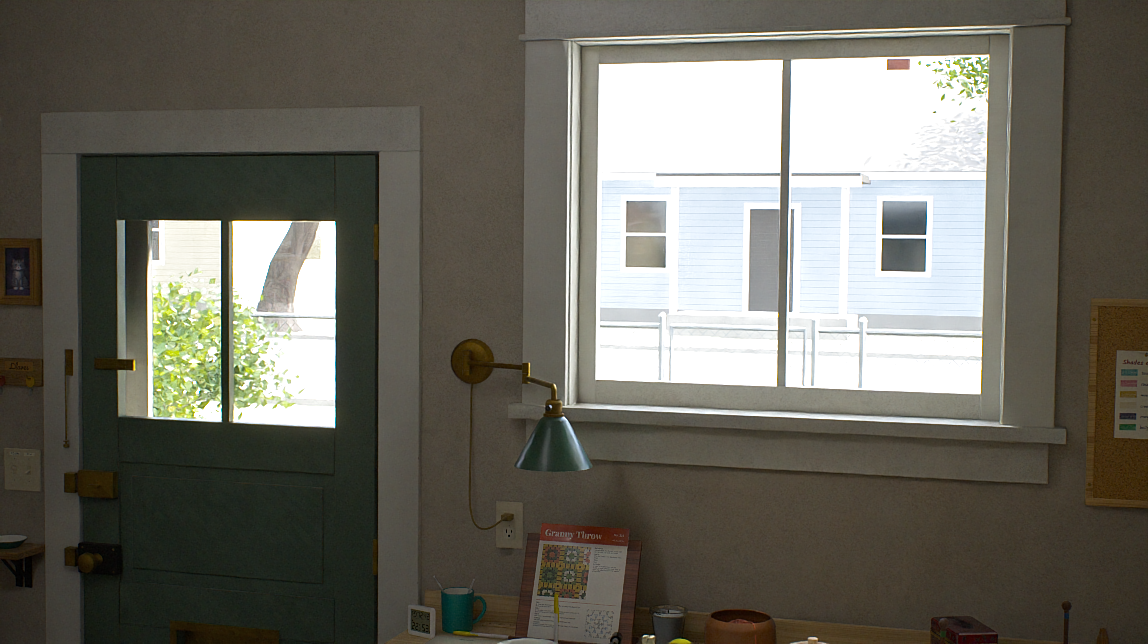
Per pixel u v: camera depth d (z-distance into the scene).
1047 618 3.340
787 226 3.535
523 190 3.646
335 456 3.808
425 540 3.768
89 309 3.997
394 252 3.731
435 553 3.762
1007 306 3.311
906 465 3.395
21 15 4.034
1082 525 3.308
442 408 3.737
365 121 3.736
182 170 3.895
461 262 3.702
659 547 3.592
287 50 3.811
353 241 3.763
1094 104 3.257
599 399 3.687
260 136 3.823
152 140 3.914
